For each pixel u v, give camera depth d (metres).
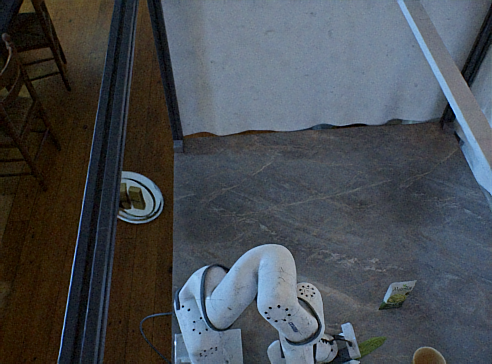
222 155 1.955
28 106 2.665
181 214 1.774
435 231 1.727
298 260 1.654
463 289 1.586
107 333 2.318
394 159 1.941
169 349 2.270
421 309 1.543
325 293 1.577
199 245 1.691
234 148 1.979
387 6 1.626
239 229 1.733
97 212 0.659
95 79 3.493
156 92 3.404
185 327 1.187
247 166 1.918
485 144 0.704
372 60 1.806
